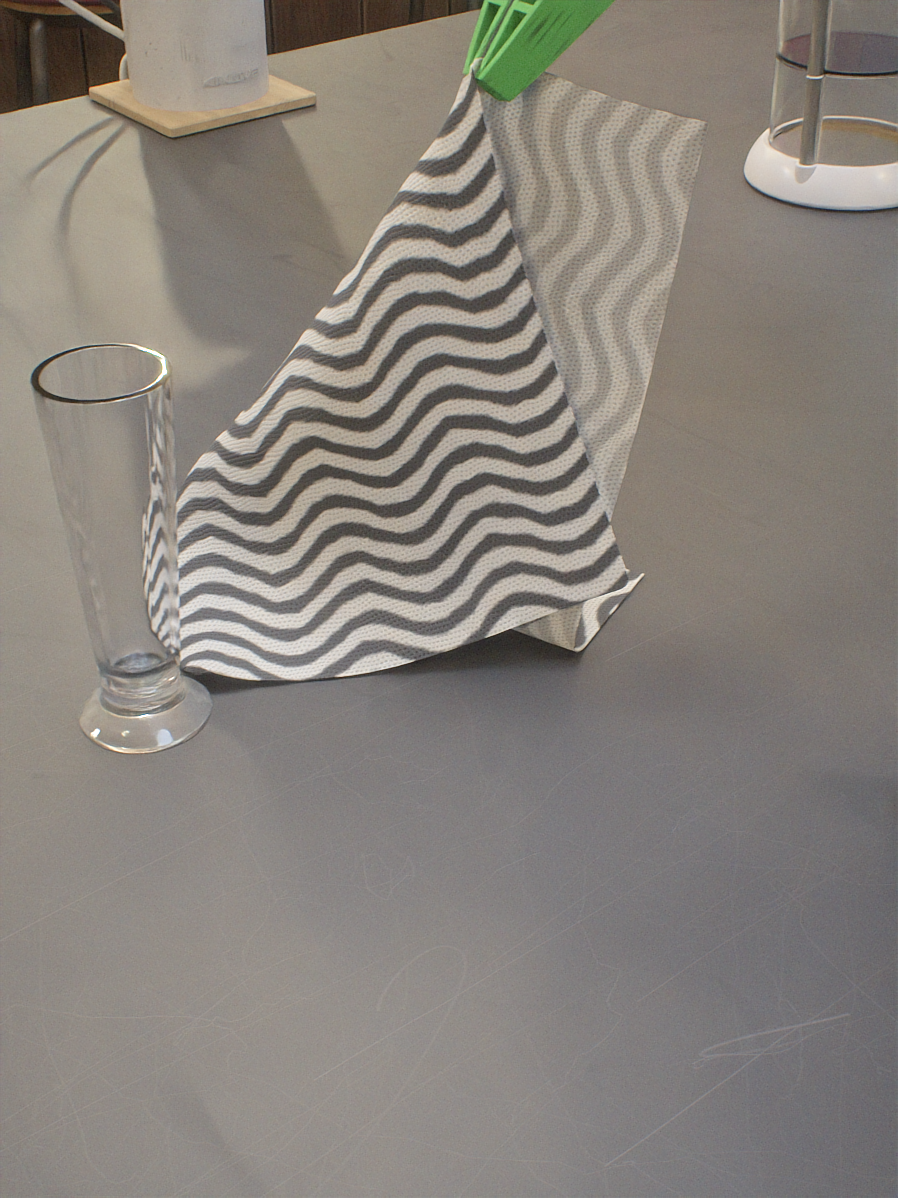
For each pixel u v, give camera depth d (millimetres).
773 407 835
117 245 1017
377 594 661
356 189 1088
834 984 522
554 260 624
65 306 946
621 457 642
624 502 762
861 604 693
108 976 529
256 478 664
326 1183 465
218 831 584
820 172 1041
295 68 1303
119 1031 511
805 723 629
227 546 676
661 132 599
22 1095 491
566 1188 463
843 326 910
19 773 611
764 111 1204
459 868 567
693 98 1230
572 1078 494
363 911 551
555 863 569
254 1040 507
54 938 543
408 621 658
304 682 654
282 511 664
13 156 1149
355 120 1200
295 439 650
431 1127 480
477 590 653
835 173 1039
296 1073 497
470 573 652
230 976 529
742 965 529
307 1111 485
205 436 819
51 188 1098
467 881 562
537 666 661
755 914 548
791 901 552
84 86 2764
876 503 758
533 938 540
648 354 630
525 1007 516
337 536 660
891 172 1040
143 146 1162
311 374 639
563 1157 471
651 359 630
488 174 597
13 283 973
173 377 871
